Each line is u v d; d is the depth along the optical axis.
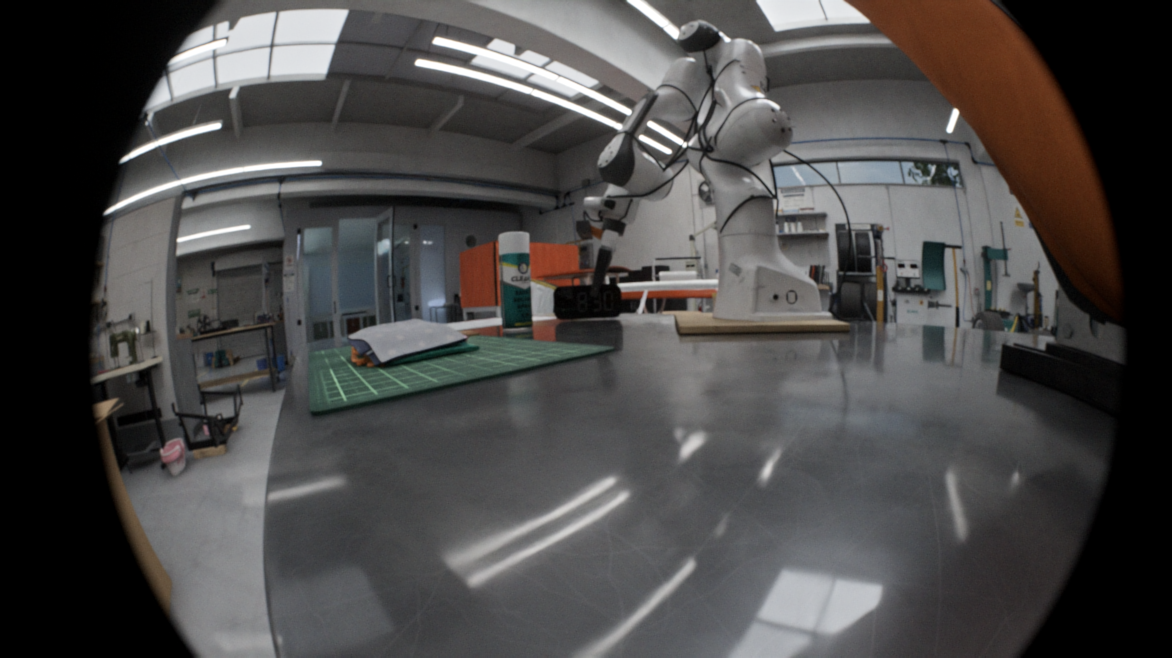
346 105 3.542
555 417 0.178
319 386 0.225
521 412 0.187
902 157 3.304
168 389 0.876
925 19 0.088
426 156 5.424
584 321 0.800
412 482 0.105
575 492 0.106
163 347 0.838
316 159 3.388
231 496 0.825
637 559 0.072
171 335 0.922
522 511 0.094
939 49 0.098
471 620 0.050
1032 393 0.092
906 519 0.061
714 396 0.200
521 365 0.302
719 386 0.220
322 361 0.355
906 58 2.182
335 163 4.068
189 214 2.914
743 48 0.497
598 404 0.198
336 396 0.198
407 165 5.169
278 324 4.668
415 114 4.685
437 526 0.082
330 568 0.053
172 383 0.924
